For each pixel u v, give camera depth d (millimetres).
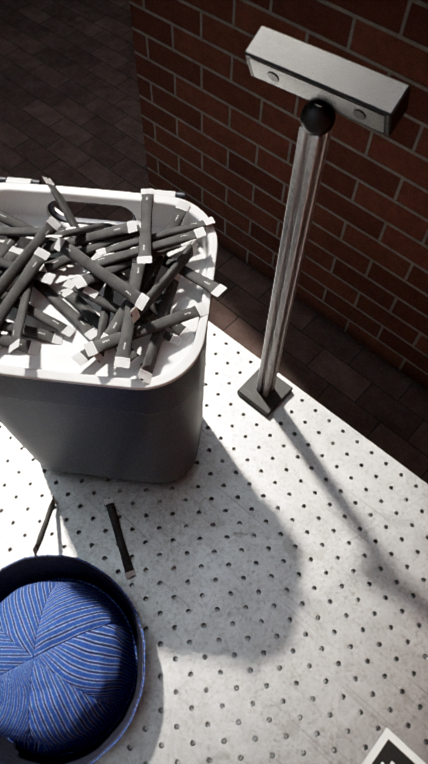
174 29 1556
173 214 525
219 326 1958
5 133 2448
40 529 690
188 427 615
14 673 565
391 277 1615
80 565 671
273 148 1601
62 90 2598
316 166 468
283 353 1907
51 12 2929
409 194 1380
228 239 2071
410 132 1264
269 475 782
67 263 509
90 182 2300
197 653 672
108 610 644
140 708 643
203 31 1488
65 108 2533
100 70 2675
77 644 585
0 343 478
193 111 1733
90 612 617
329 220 1637
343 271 1744
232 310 1992
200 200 2030
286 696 650
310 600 702
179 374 467
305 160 470
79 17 2905
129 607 653
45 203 547
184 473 746
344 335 1944
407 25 1107
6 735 569
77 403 512
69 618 598
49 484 773
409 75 1175
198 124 1758
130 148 2402
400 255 1534
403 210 1425
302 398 840
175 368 469
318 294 1912
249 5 1333
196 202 2056
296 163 473
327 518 753
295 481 778
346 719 639
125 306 466
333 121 433
